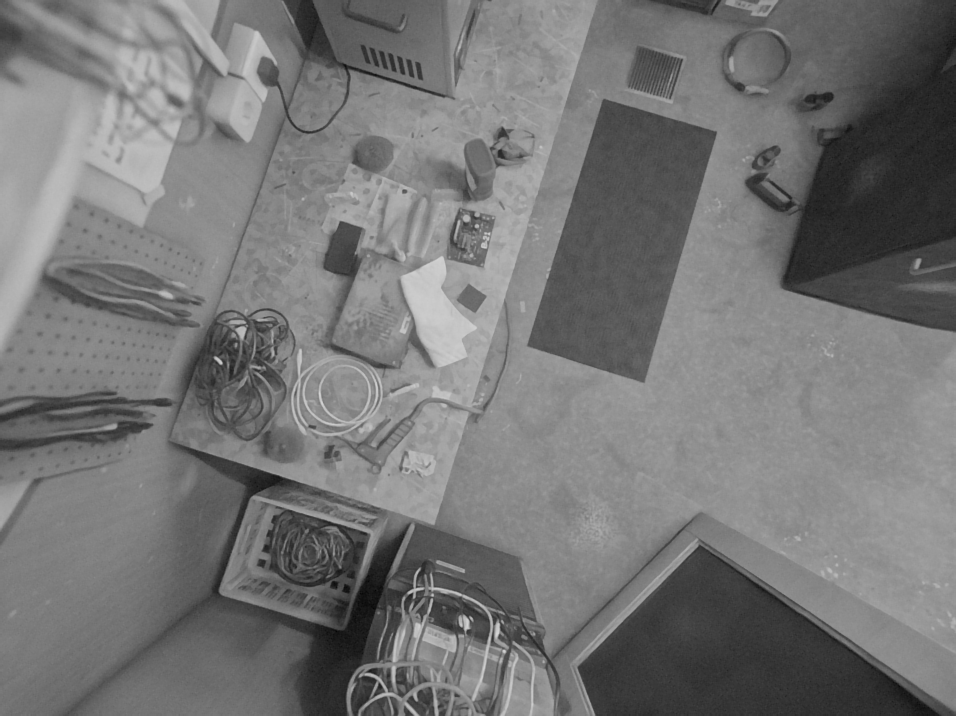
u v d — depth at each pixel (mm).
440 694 992
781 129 2040
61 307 725
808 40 2068
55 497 862
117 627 1185
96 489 942
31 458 771
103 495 966
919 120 1630
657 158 2026
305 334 1125
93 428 797
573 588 1888
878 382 1955
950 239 1367
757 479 1923
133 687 1233
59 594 969
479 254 1133
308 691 1340
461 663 1040
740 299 1982
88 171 723
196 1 831
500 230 1145
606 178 2019
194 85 501
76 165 437
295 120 1167
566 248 1995
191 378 1121
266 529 1729
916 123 1634
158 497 1145
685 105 2049
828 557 1900
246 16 945
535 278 1989
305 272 1136
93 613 1083
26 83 427
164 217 883
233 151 1018
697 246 2000
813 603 1244
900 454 1932
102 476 944
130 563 1132
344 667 1476
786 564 1388
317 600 1798
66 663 1081
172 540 1273
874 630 1122
